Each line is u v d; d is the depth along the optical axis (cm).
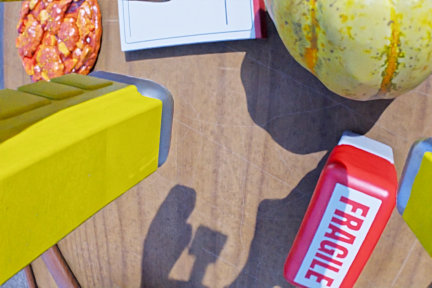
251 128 23.7
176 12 22.6
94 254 33.4
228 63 23.3
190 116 25.3
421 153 5.6
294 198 23.5
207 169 25.8
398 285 21.6
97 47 26.8
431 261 20.2
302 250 15.8
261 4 20.7
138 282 31.7
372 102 20.0
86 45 26.1
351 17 11.3
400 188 6.0
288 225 24.1
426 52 11.5
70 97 5.2
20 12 28.2
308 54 14.5
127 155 5.4
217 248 27.0
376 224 14.0
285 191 23.7
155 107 5.8
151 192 28.4
